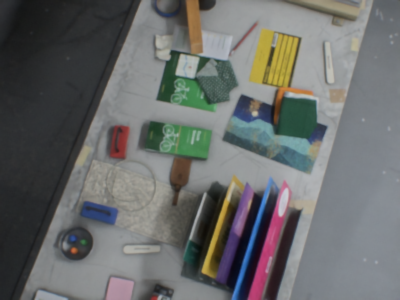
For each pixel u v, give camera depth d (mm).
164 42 1932
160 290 1688
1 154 2671
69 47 2821
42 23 2858
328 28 1959
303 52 1934
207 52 1935
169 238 1759
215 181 1720
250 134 1851
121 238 1763
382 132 2694
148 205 1788
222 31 1957
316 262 2528
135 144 1847
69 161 2660
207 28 1961
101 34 2840
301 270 2519
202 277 1667
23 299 1714
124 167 1826
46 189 2624
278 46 1940
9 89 2761
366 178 2633
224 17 1972
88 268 1739
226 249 1561
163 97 1890
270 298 1707
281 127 1833
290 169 1822
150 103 1886
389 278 2508
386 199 2605
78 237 1762
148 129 1829
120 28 2849
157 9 1962
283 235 1758
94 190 1802
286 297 1713
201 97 1890
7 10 2879
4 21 2862
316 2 1940
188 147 1812
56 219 1781
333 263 2527
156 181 1809
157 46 1934
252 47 1940
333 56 1930
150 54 1934
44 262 1744
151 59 1929
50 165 2655
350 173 2639
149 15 1975
